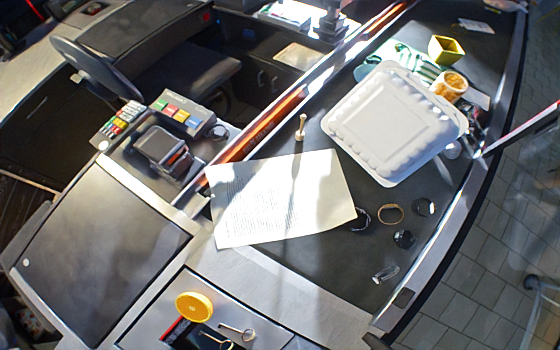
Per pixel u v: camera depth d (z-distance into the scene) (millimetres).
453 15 883
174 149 477
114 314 520
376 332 515
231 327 517
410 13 863
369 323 523
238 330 514
